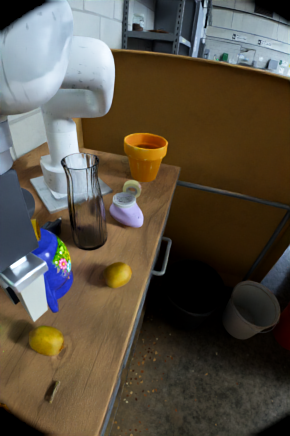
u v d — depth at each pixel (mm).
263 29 11075
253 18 10808
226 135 933
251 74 758
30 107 128
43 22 100
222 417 896
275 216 1128
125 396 948
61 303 374
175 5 1849
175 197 1212
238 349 1166
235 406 936
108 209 590
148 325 1239
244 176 1033
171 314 1156
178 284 1385
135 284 420
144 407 918
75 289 399
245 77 770
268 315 1177
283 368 1083
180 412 911
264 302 1229
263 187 1043
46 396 262
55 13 113
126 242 503
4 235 165
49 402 254
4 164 149
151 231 540
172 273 1266
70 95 458
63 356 308
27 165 737
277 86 758
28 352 304
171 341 1179
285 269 1659
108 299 391
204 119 914
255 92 794
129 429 837
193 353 1136
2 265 170
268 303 1199
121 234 522
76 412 252
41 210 560
